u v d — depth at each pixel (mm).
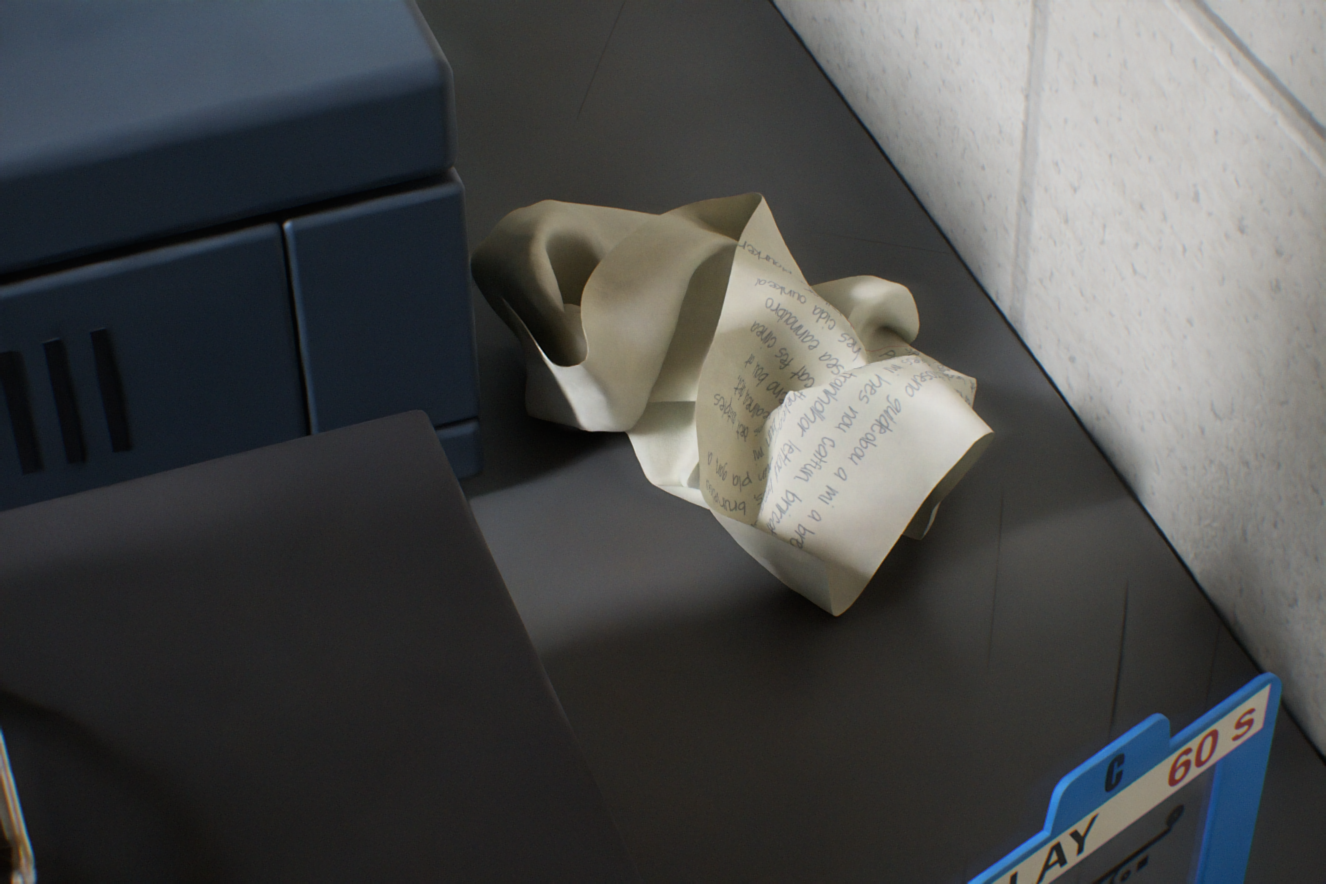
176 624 578
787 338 756
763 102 909
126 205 660
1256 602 708
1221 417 703
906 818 674
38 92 663
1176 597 731
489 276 790
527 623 727
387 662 569
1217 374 699
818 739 695
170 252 675
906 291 795
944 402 713
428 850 531
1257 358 676
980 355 809
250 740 553
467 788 543
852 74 903
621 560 745
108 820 537
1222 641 718
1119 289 744
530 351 764
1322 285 635
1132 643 718
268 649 573
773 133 895
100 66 671
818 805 678
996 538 749
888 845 668
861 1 879
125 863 529
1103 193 739
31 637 576
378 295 705
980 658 715
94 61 673
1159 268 717
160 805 540
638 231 774
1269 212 651
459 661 569
